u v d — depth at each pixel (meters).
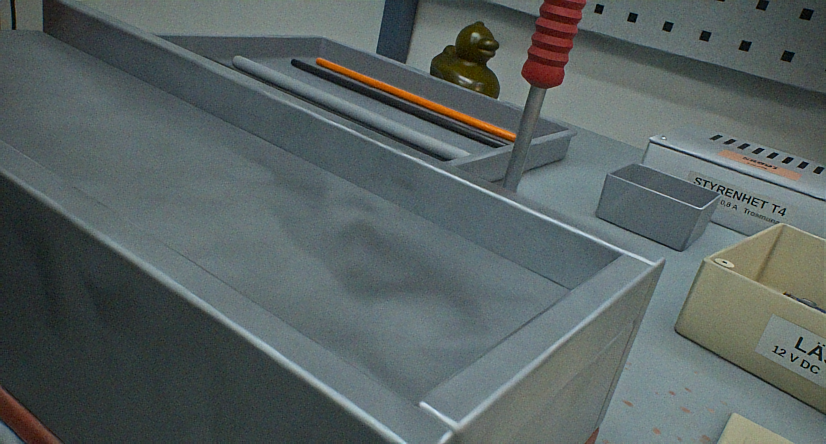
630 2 0.735
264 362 0.146
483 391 0.147
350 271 0.228
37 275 0.194
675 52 0.719
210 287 0.162
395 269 0.236
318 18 1.025
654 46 0.730
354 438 0.134
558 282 0.255
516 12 0.844
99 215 0.182
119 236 0.174
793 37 0.659
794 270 0.447
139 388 0.176
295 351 0.146
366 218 0.270
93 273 0.177
